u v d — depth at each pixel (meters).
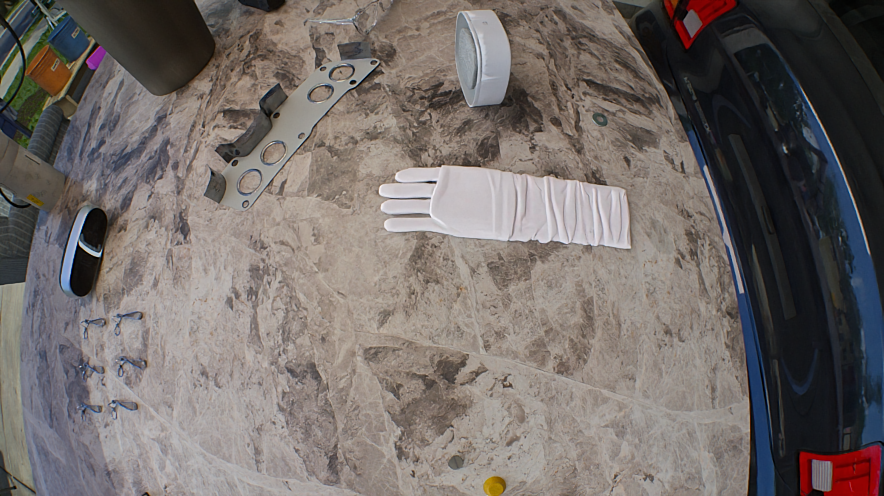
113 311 0.354
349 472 0.321
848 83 0.288
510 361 0.359
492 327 0.368
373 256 0.386
